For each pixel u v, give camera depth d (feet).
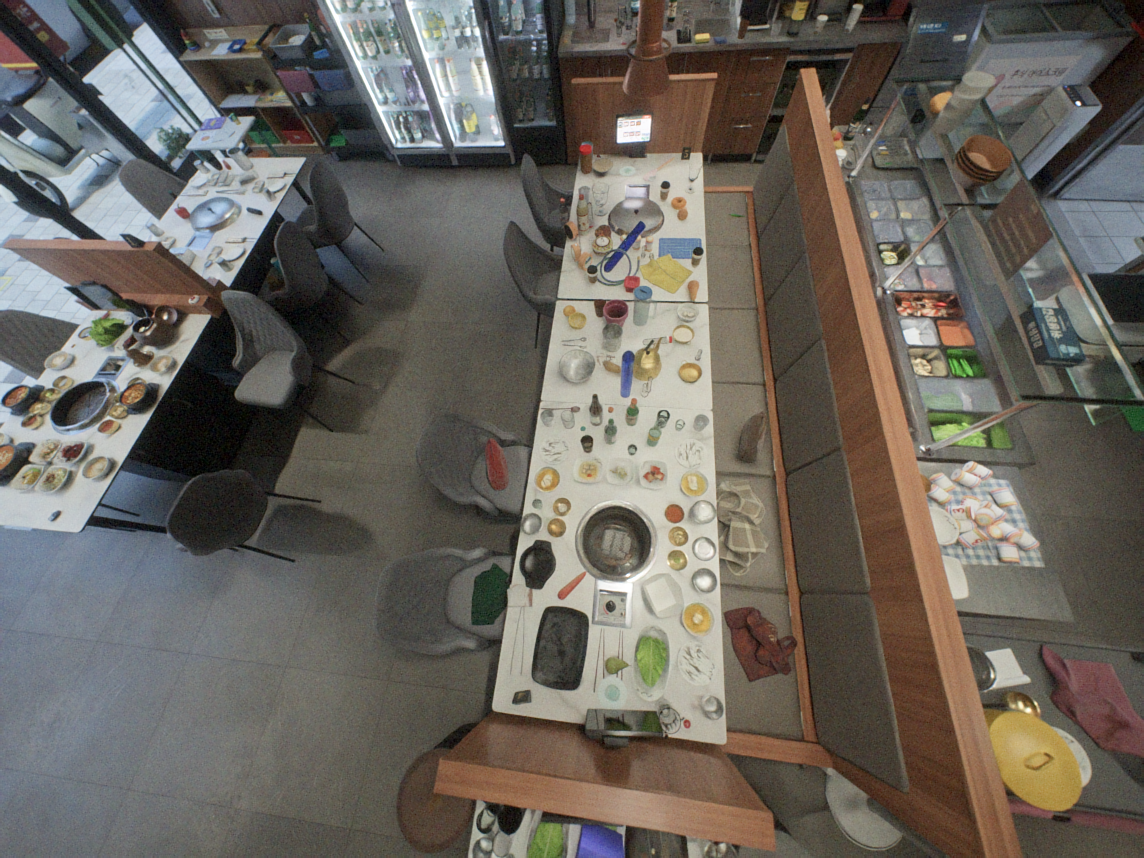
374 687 7.133
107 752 7.037
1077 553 7.181
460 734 6.188
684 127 8.485
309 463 9.104
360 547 8.206
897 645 4.094
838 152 7.503
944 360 5.837
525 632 5.152
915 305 6.499
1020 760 3.448
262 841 6.363
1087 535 7.290
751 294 8.305
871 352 4.912
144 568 8.370
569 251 7.949
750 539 6.012
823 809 6.016
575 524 5.681
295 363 8.126
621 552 5.584
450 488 6.424
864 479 4.804
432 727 6.817
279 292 8.860
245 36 12.044
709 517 5.379
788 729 5.265
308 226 9.746
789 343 6.900
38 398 7.274
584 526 5.550
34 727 7.291
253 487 7.054
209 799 6.643
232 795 6.641
